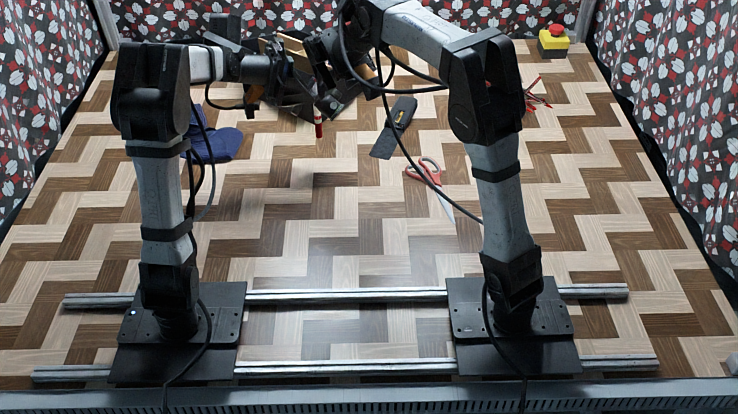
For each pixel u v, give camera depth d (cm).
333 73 139.6
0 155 119.4
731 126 107.5
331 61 106.5
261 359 98.6
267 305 106.4
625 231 118.5
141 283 90.9
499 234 88.1
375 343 100.6
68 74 149.7
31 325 103.9
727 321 103.1
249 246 116.6
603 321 103.3
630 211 122.5
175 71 80.6
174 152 83.4
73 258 114.8
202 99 152.9
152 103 80.1
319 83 112.3
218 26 107.3
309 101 120.1
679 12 123.8
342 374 95.7
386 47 93.6
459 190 127.5
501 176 83.5
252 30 173.3
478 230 119.1
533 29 173.1
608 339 100.7
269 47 115.6
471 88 77.1
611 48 158.9
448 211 122.0
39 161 201.8
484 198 87.8
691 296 107.0
